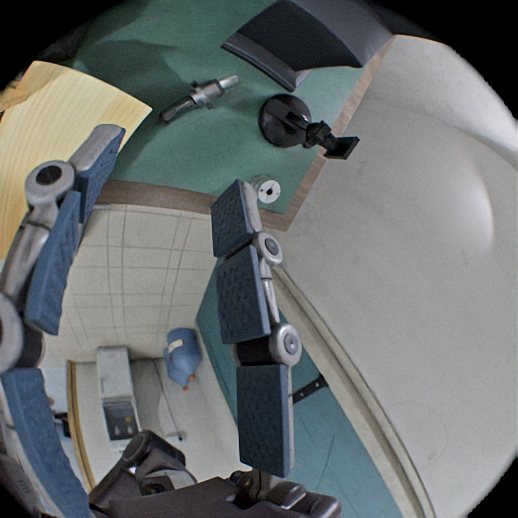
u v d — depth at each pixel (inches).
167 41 2.36
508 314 6.58
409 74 5.73
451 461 7.19
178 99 4.91
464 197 10.61
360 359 23.49
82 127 2.65
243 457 2.30
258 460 2.11
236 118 6.49
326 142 6.57
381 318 21.38
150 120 5.15
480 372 8.89
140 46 2.07
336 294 27.38
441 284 14.72
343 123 8.09
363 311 23.65
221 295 3.17
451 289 13.61
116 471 6.69
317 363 26.98
